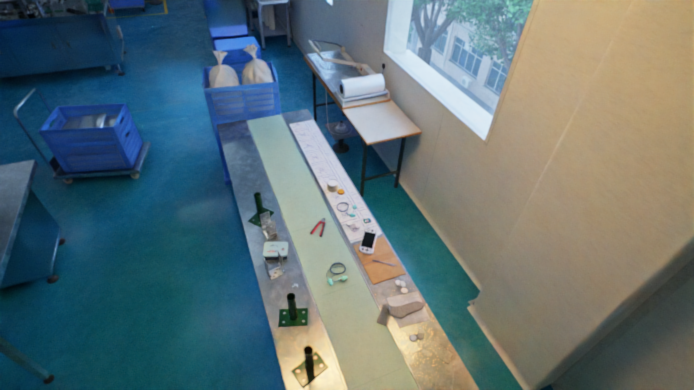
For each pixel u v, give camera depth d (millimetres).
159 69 5555
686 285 1573
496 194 2562
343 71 3883
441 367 1751
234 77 3213
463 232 3053
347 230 2348
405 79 3339
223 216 3441
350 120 3297
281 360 1748
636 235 1531
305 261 2164
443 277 3038
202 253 3126
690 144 1281
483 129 2787
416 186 3628
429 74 3433
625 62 1413
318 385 1673
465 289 2963
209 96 3110
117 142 3435
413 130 3213
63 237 3196
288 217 2413
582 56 1760
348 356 1771
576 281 1871
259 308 2778
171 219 3391
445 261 3157
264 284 2044
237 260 3087
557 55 1880
